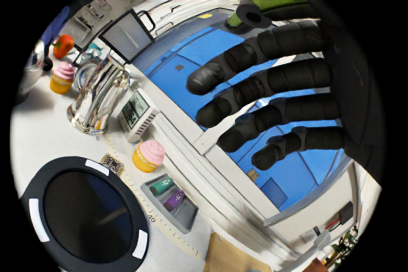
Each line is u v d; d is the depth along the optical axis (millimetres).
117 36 143
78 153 81
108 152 138
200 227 168
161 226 114
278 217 98
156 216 124
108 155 131
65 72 56
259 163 50
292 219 87
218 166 316
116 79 107
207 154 327
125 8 1189
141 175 173
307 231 69
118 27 120
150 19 174
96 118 107
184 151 303
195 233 145
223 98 57
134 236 63
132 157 186
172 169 273
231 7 374
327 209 54
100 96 106
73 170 55
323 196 61
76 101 87
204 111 55
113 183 94
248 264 102
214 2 382
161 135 279
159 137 277
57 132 55
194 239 129
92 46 186
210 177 280
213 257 97
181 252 91
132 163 176
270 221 104
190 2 437
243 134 57
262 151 52
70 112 85
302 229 76
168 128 321
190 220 164
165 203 145
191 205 208
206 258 98
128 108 218
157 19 453
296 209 81
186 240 118
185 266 71
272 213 255
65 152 61
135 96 218
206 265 82
